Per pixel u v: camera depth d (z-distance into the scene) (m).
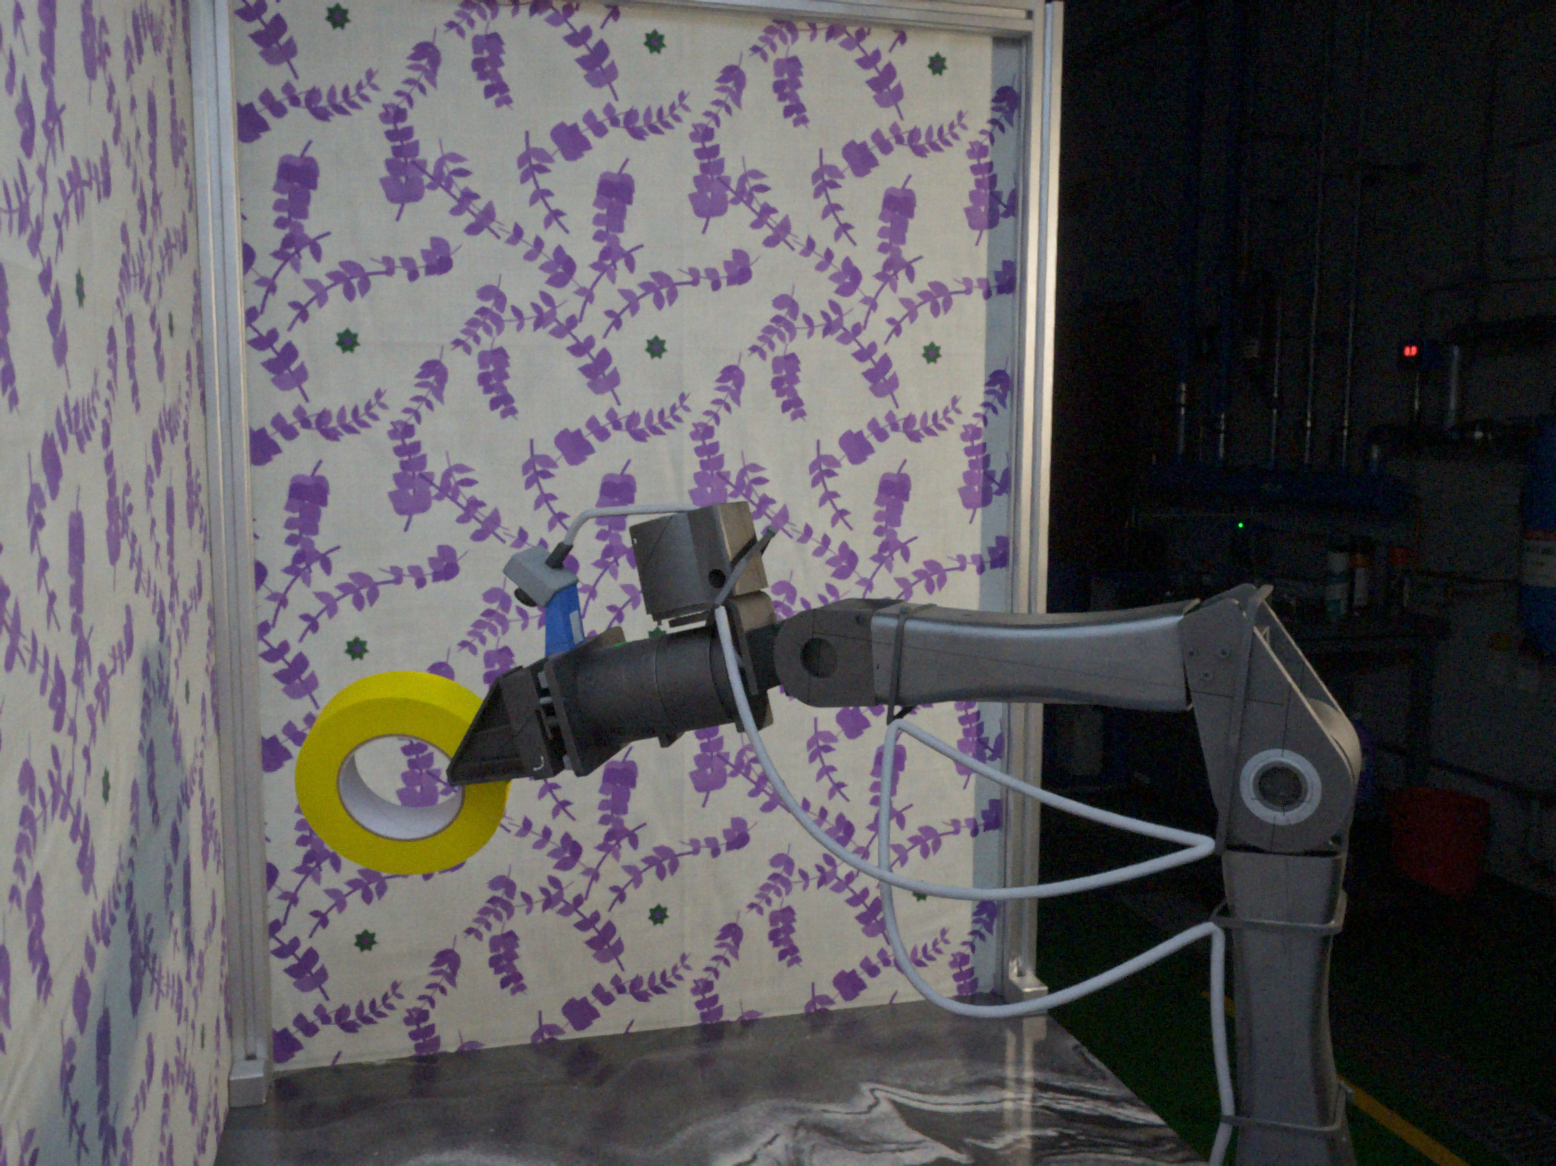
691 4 1.128
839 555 1.240
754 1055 1.195
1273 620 0.706
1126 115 5.796
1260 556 4.642
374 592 1.137
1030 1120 1.087
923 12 1.173
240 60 1.066
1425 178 4.127
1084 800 4.686
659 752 1.217
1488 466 3.901
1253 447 4.992
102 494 0.715
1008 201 1.244
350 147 1.094
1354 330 4.164
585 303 1.156
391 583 1.140
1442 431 3.775
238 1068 1.109
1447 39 4.027
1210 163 5.209
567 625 0.838
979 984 1.328
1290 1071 0.667
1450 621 3.960
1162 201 5.541
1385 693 4.352
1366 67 4.073
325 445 1.114
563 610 0.835
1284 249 4.789
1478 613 3.967
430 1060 1.182
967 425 1.258
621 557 1.188
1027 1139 1.058
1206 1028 2.919
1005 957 1.305
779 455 1.215
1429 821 3.690
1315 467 4.657
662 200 1.163
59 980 0.610
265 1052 1.128
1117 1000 3.058
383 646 1.144
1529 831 3.541
